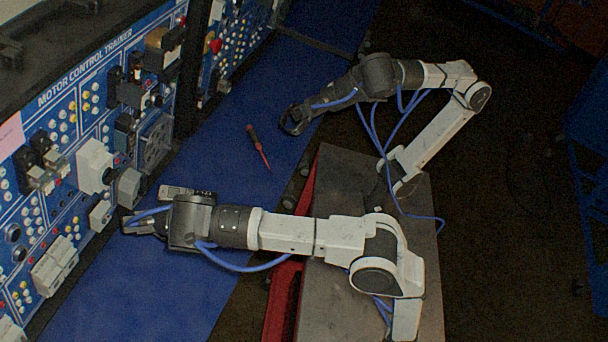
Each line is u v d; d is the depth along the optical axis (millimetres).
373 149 2660
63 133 663
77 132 704
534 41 4902
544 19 5066
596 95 2991
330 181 1250
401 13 4203
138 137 955
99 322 836
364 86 877
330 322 956
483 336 1947
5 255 611
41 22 619
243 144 1289
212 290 959
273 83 1526
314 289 1004
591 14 4784
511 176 2858
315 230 614
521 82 3935
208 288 959
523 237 2482
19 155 554
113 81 725
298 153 1322
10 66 530
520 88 3836
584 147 3472
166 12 827
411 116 3005
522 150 3120
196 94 1176
